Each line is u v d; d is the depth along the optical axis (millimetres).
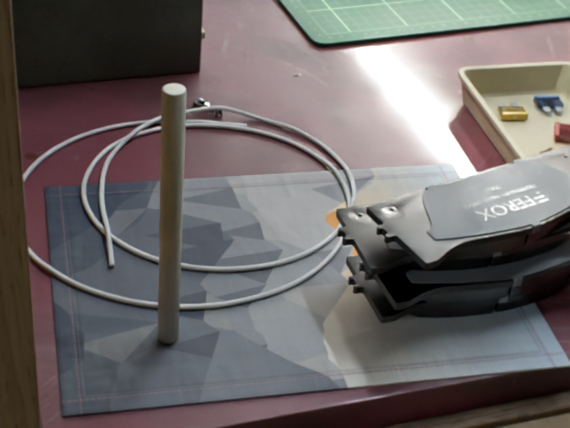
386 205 588
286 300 619
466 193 602
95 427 535
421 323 612
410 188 717
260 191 701
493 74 812
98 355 573
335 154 739
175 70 812
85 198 676
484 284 593
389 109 798
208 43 857
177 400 552
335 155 738
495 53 880
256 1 922
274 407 555
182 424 541
